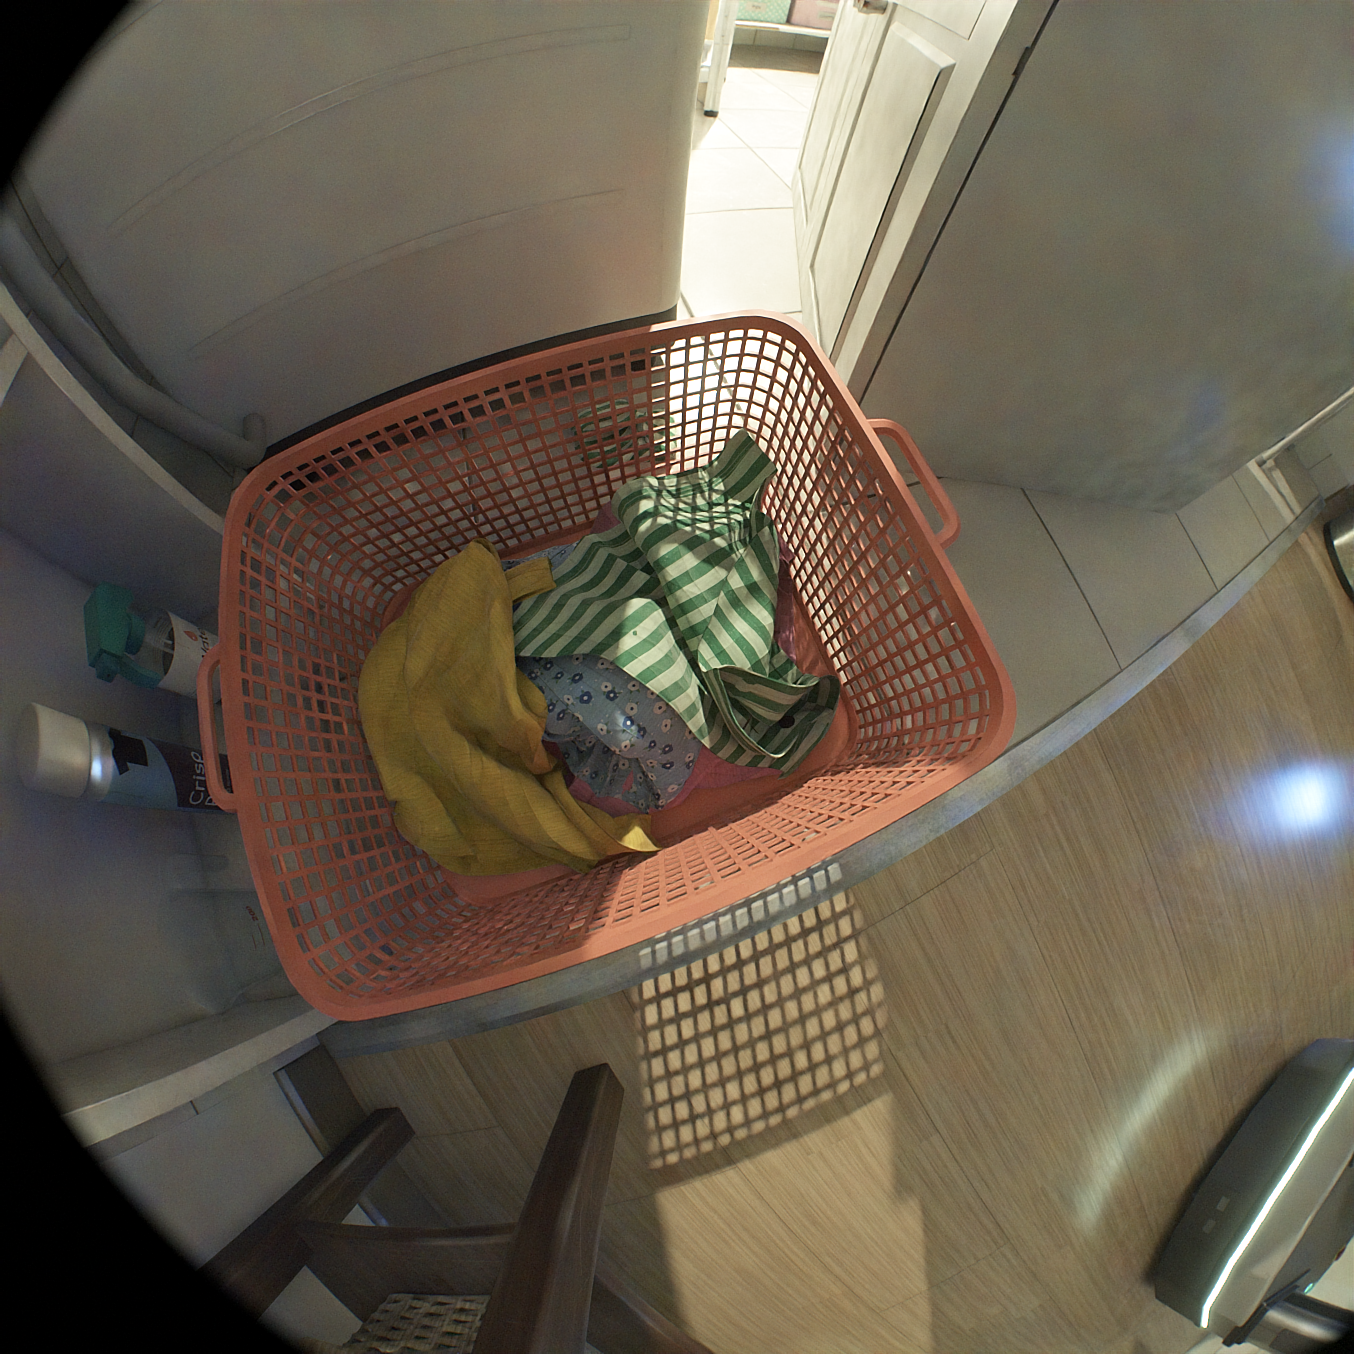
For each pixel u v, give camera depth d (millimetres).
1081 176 248
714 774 424
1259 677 663
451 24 138
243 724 184
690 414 577
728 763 432
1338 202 189
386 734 324
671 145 315
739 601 417
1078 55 165
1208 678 628
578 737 354
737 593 417
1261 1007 450
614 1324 84
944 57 233
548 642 336
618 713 334
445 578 358
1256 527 814
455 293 342
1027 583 600
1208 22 111
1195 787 556
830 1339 182
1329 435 931
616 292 438
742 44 1415
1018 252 318
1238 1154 289
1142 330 379
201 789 194
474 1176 225
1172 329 371
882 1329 196
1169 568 683
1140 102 183
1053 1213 299
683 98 278
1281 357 373
